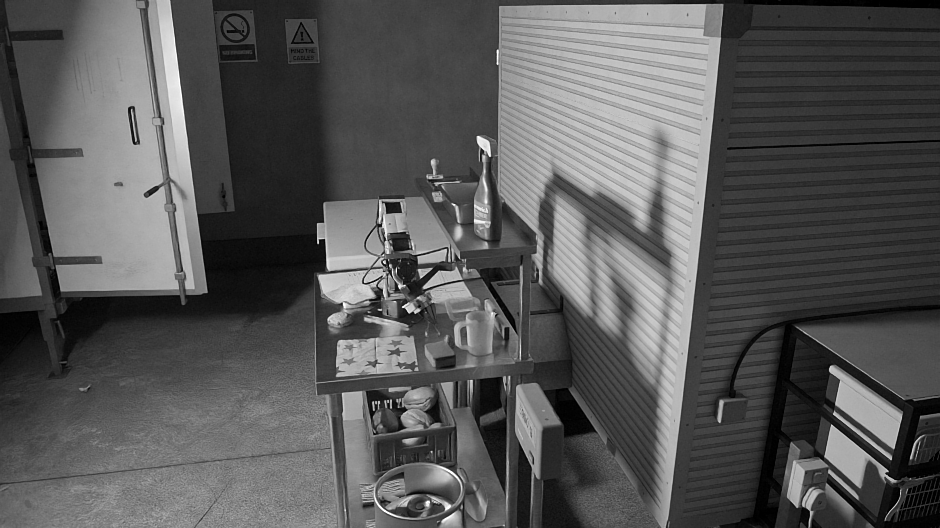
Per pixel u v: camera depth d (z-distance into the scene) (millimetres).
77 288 3437
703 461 2038
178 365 3779
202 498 2743
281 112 4913
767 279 1878
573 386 2845
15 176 3228
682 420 1967
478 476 2491
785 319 1931
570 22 2587
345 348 2074
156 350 3945
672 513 2075
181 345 4005
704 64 1711
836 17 1666
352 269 2884
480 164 5327
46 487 2794
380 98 5020
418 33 4927
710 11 1652
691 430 1986
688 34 1773
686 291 1878
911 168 1856
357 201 3649
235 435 3156
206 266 5145
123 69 3107
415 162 5222
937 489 1686
